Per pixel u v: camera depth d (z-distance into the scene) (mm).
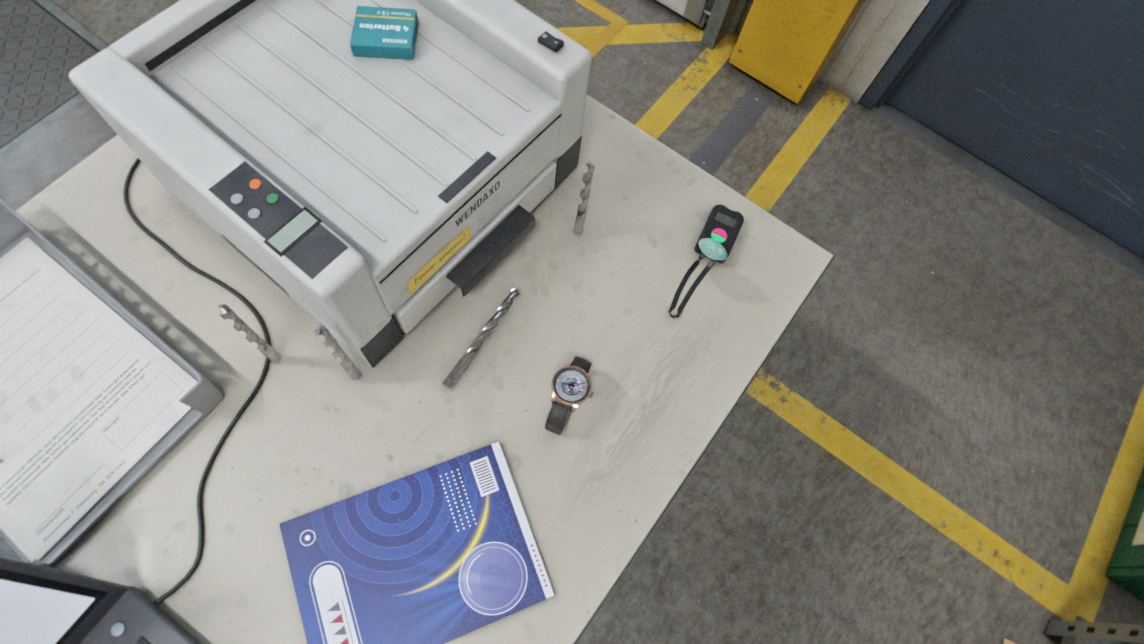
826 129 1862
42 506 618
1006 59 1604
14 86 1705
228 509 638
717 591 1356
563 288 761
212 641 593
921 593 1386
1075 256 1761
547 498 667
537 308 748
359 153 617
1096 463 1533
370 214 592
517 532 645
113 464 638
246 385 687
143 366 678
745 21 1764
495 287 754
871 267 1694
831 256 807
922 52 1726
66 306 697
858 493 1460
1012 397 1582
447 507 649
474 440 684
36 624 523
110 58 595
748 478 1454
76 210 750
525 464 679
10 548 605
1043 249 1761
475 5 655
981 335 1642
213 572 615
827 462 1482
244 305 722
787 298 779
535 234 786
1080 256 1762
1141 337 1678
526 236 784
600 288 765
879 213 1763
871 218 1754
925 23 1615
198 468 651
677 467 690
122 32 1799
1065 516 1477
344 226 585
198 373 624
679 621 1328
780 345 1587
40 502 619
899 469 1489
